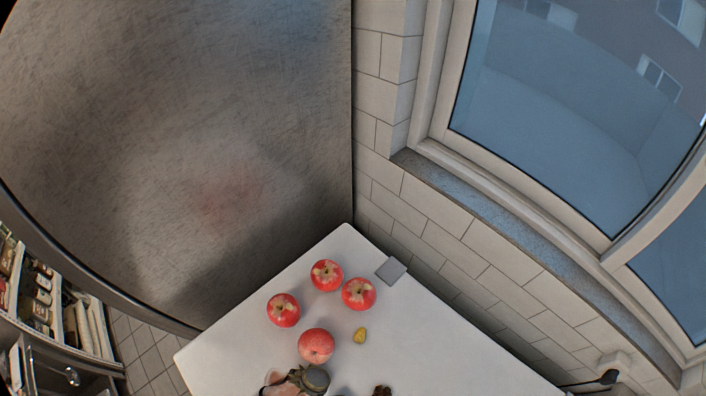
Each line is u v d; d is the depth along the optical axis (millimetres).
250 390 345
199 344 391
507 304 527
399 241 766
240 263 526
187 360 360
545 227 418
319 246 579
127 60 151
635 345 220
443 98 494
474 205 478
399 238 756
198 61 230
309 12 298
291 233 623
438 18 339
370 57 430
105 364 623
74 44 78
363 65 456
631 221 273
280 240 602
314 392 328
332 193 663
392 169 592
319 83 412
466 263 574
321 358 362
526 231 433
